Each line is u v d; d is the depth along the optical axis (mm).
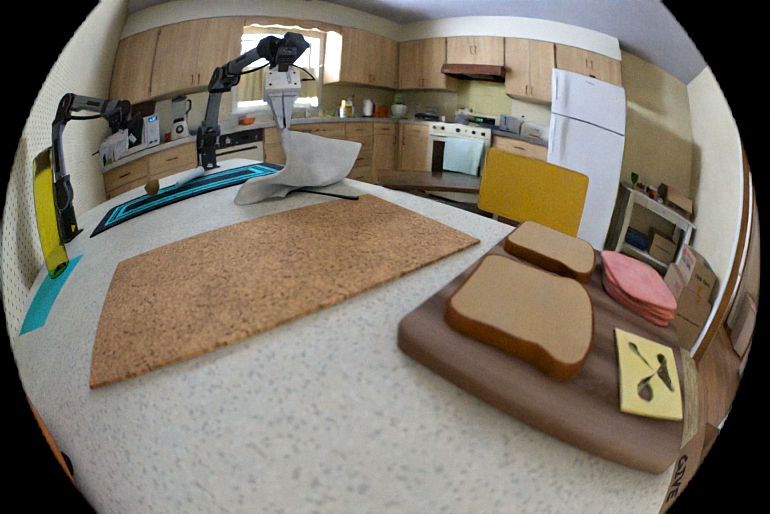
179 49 1210
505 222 2136
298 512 76
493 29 2029
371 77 2881
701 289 673
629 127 1651
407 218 381
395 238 321
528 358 140
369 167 3091
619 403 96
